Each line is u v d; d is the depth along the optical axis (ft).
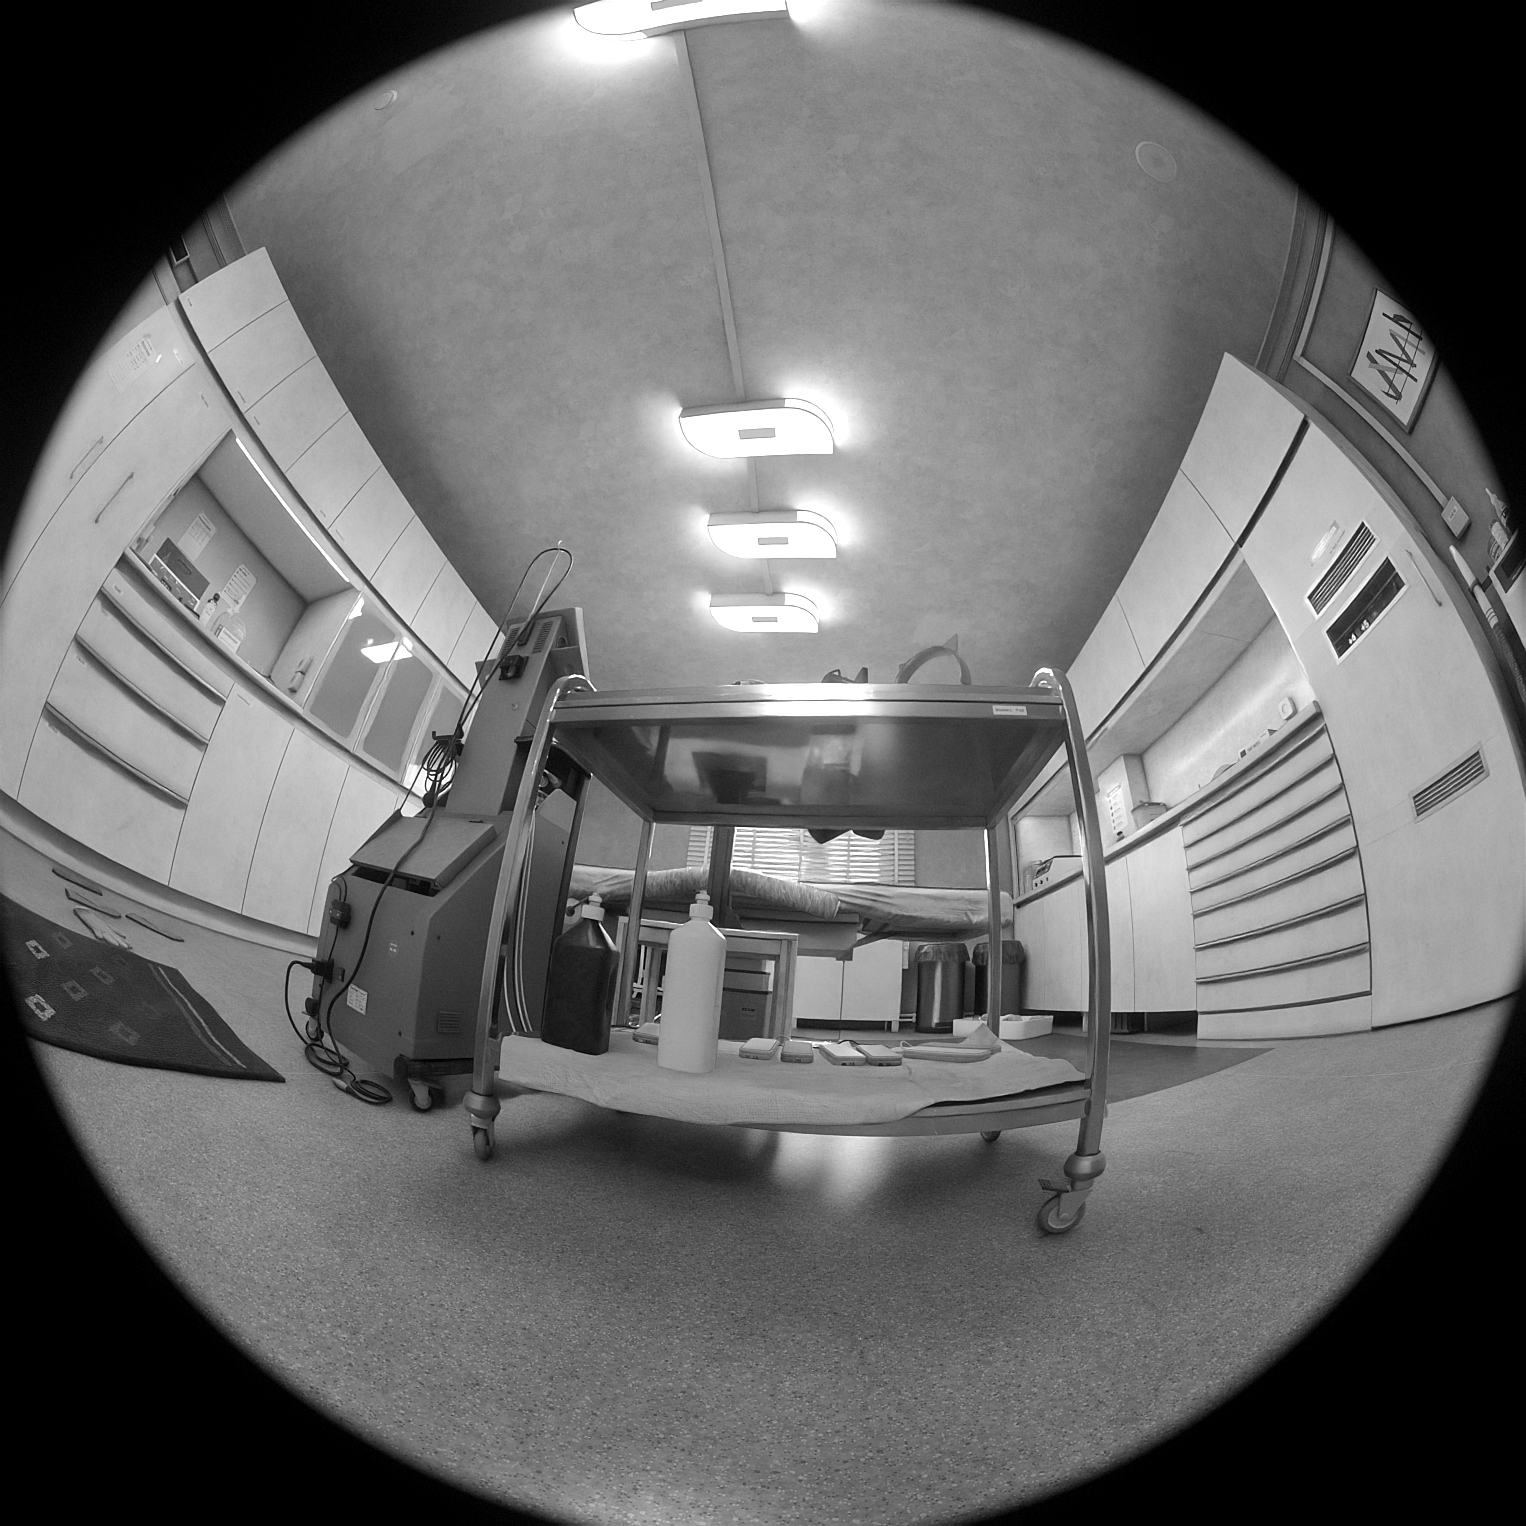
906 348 4.759
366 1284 0.406
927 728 2.352
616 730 2.637
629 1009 3.237
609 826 13.744
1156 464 5.220
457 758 3.875
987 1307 0.713
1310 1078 1.308
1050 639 9.778
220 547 3.631
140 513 1.412
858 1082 1.822
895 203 2.799
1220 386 2.809
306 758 4.792
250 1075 1.064
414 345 4.175
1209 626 4.988
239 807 3.602
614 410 5.941
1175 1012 5.571
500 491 7.227
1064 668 10.616
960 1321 0.672
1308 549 2.393
